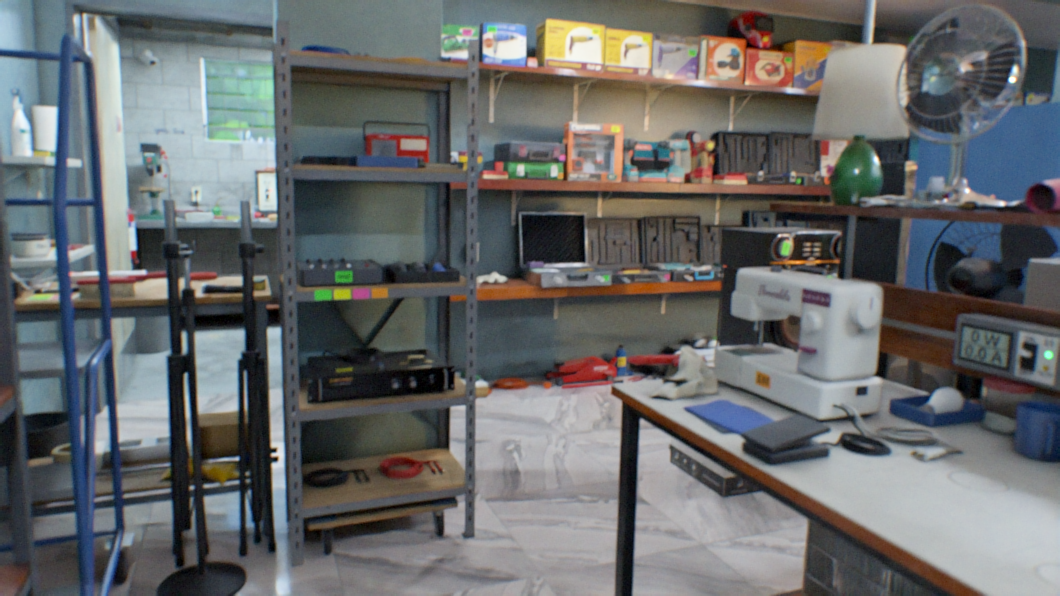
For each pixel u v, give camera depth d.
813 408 1.479
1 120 2.931
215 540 2.472
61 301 1.571
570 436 3.568
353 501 2.361
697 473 3.052
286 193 2.150
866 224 3.225
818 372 1.483
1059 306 1.559
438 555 2.400
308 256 2.559
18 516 1.406
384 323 2.688
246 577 2.230
